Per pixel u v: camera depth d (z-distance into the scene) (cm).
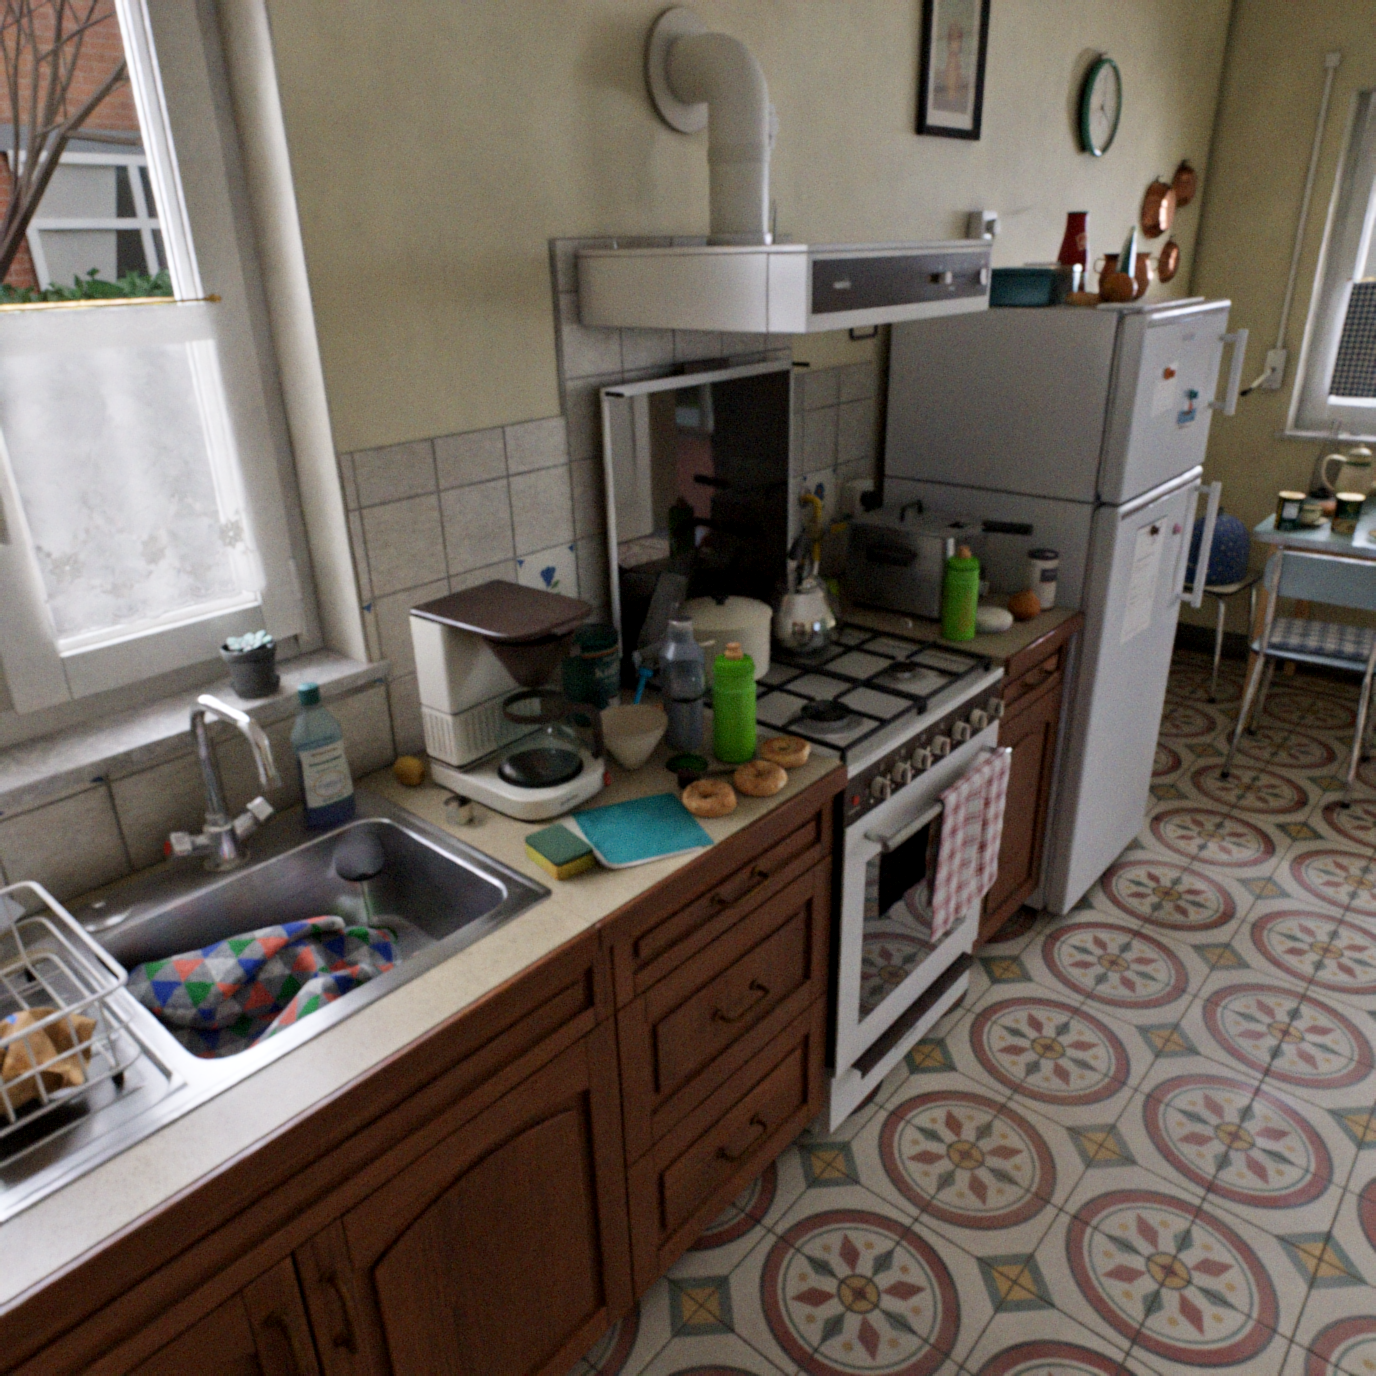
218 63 145.0
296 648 175.7
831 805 180.2
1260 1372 169.6
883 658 227.2
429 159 158.3
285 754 163.6
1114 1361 171.9
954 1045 240.3
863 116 236.1
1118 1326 177.4
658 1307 182.8
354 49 145.7
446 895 155.7
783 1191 204.5
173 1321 103.6
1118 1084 228.0
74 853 142.8
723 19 196.8
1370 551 340.2
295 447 165.1
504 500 184.3
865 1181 206.2
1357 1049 235.8
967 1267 188.3
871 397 266.5
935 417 257.7
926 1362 172.6
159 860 152.2
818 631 220.5
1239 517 439.6
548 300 181.6
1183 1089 226.2
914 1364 172.3
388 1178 121.4
